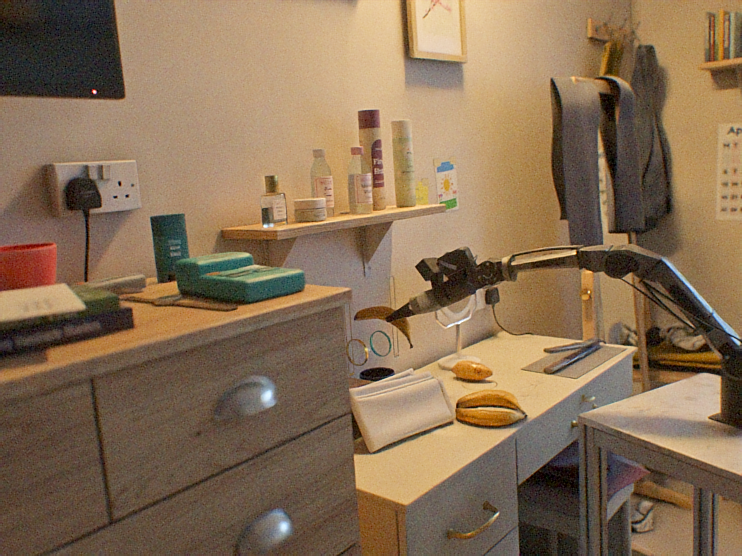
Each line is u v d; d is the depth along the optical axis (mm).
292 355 927
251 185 1432
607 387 1825
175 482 795
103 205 1154
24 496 664
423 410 1444
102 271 1190
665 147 2909
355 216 1469
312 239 1576
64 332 761
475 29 2051
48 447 680
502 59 2180
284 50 1482
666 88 2951
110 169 1160
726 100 2808
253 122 1427
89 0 1020
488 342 2116
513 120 2253
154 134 1253
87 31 1021
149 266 1260
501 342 2106
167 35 1263
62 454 691
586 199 2145
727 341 1266
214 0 1338
